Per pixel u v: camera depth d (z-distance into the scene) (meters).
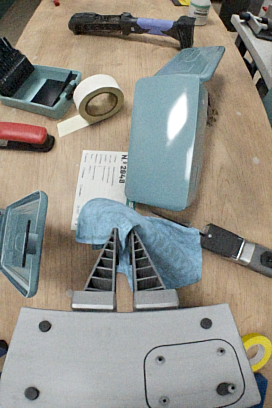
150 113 0.277
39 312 0.094
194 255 0.309
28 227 0.146
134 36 0.473
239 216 0.338
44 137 0.351
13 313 0.305
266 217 0.335
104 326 0.090
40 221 0.173
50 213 0.351
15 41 1.806
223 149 0.373
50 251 0.334
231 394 0.057
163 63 0.438
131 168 0.305
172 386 0.064
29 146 0.380
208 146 0.375
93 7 0.538
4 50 0.328
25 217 0.233
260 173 0.358
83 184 0.363
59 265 0.327
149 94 0.274
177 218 0.342
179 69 0.302
